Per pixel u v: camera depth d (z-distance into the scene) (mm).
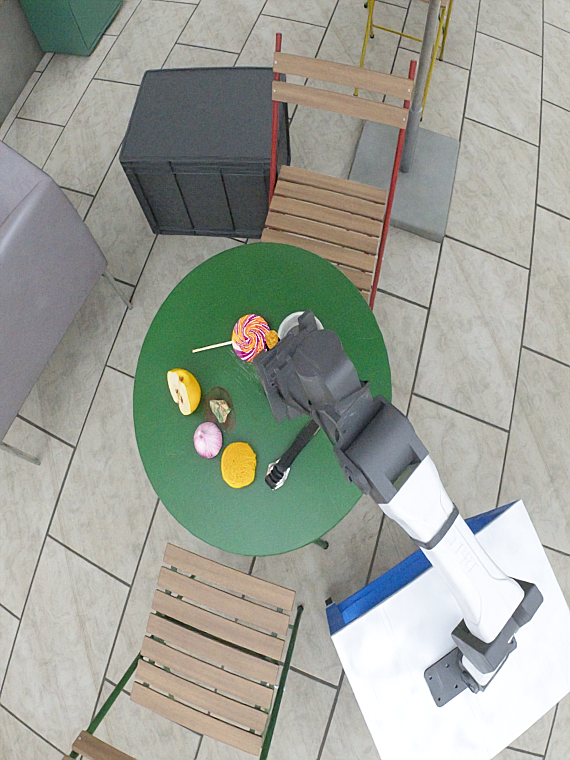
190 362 1039
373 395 992
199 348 1047
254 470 965
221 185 1678
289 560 1586
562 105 2079
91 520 1661
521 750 1341
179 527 1639
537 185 1947
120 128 2183
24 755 1422
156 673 1082
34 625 1560
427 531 475
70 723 1455
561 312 1769
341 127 2085
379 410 537
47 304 1396
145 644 1104
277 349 598
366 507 1619
